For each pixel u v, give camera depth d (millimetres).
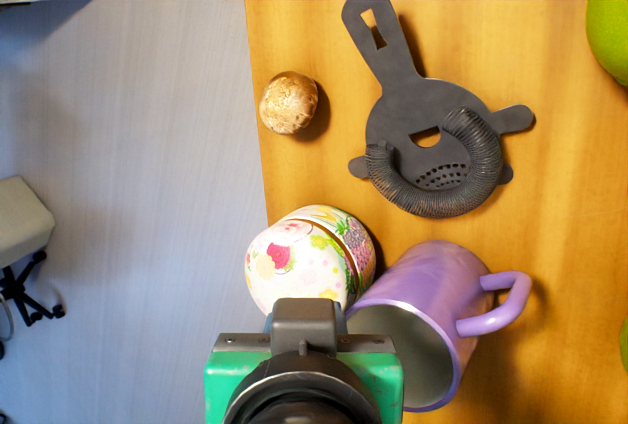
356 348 215
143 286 2182
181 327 2145
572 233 323
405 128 341
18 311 2959
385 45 342
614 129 290
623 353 290
